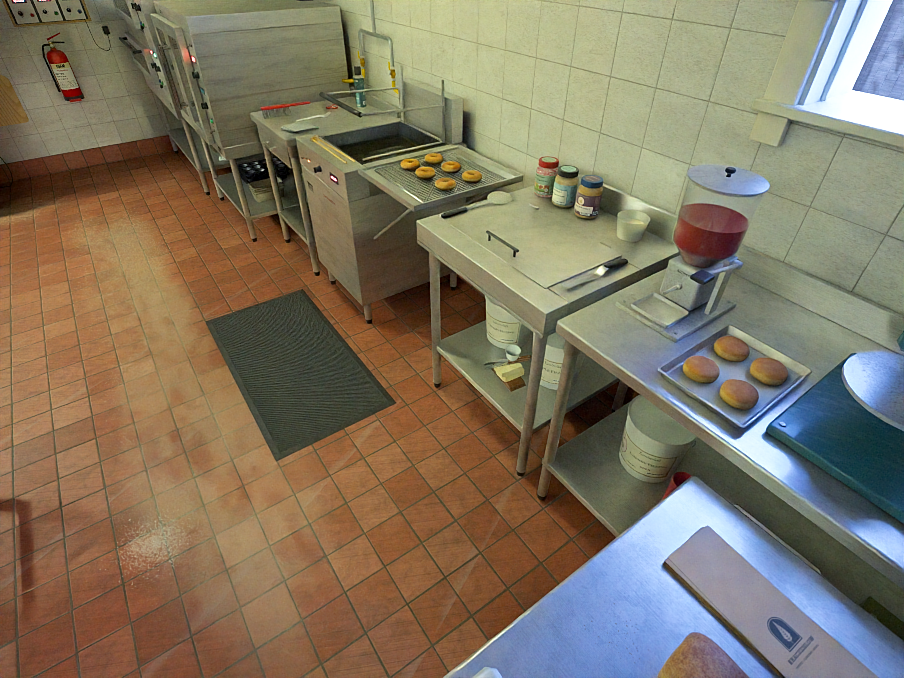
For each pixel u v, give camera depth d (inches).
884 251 52.23
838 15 48.16
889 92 270.68
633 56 67.51
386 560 71.08
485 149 101.04
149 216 154.81
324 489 80.02
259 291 123.28
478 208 79.91
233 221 152.59
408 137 112.58
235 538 73.37
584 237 72.24
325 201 102.83
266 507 77.38
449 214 77.09
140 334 109.87
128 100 183.61
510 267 66.05
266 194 144.50
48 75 167.04
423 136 107.28
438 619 65.03
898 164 48.66
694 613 36.32
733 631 35.27
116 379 98.90
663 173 70.29
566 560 71.34
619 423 78.55
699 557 39.10
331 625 64.31
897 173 48.97
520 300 61.46
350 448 86.39
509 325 86.33
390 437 88.34
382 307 118.66
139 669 60.11
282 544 72.74
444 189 83.13
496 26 86.16
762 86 56.03
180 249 139.12
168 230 147.74
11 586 67.38
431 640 63.10
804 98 53.06
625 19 66.48
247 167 155.60
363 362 103.52
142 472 82.05
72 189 170.71
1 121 165.12
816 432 43.14
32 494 78.49
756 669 33.51
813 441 42.37
